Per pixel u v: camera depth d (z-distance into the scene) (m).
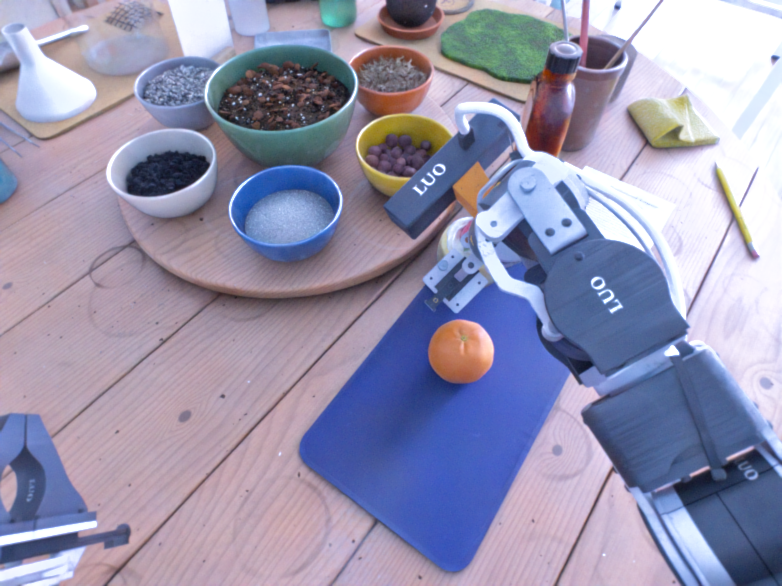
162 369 0.500
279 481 0.437
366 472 0.439
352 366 0.503
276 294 0.523
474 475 0.438
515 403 0.477
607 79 0.607
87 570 0.396
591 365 0.337
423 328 0.526
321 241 0.493
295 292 0.523
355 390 0.484
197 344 0.517
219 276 0.526
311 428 0.461
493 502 0.425
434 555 0.401
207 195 0.551
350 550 0.406
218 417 0.471
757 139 2.134
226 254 0.544
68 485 0.320
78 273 0.570
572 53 0.459
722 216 0.630
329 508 0.425
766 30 2.679
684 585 0.251
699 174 0.676
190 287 0.559
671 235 0.611
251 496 0.430
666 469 0.258
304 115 0.558
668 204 0.640
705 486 0.263
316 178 0.540
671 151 0.704
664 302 0.262
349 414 0.470
